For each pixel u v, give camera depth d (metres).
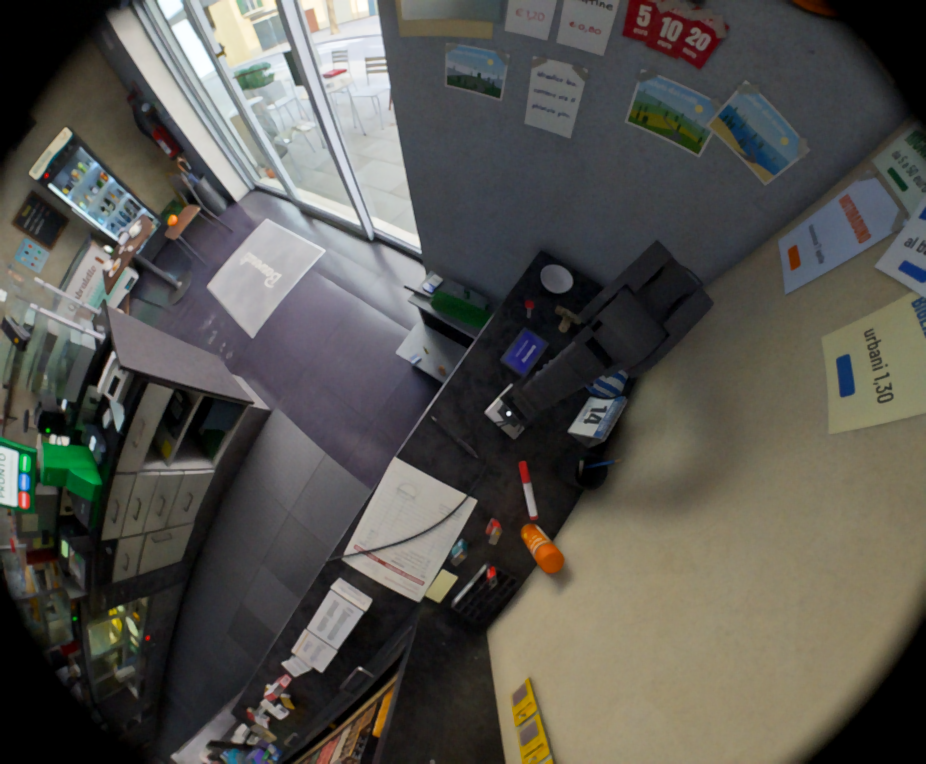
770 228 0.260
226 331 1.558
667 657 0.131
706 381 0.349
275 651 0.379
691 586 0.173
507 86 0.338
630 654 0.167
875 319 0.075
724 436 0.258
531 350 0.614
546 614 0.346
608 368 0.250
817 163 0.118
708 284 0.457
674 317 0.197
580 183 0.467
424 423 0.576
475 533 0.517
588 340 0.260
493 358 0.621
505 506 0.535
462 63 0.319
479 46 0.274
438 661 0.294
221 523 1.196
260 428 1.394
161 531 0.729
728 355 0.317
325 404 1.458
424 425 0.575
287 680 0.340
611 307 0.214
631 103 0.260
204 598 0.993
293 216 1.863
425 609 0.431
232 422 1.146
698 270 0.450
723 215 0.316
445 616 0.438
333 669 0.385
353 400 1.472
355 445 1.406
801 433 0.144
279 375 1.490
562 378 0.329
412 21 0.245
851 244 0.102
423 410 1.474
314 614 0.396
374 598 0.462
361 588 0.467
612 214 0.488
